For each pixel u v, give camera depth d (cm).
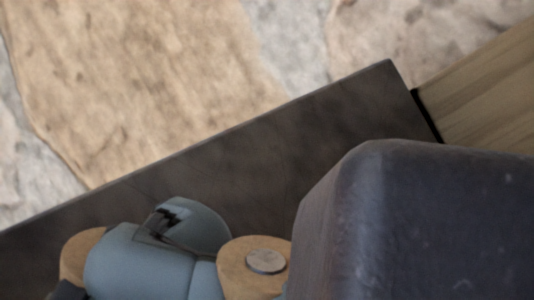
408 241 6.8
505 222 6.9
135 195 44.6
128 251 18.6
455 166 6.9
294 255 8.7
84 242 20.0
